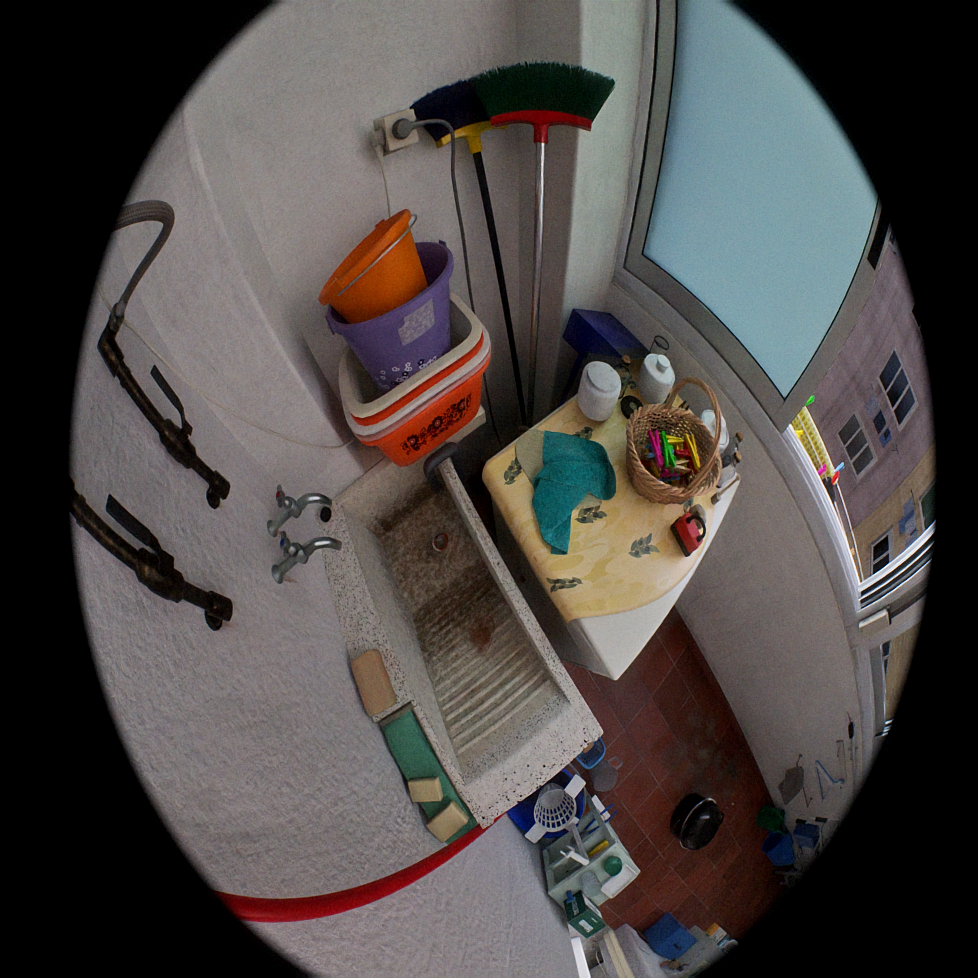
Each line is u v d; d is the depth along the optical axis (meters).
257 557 0.326
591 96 0.260
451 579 0.824
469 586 0.785
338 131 0.262
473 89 0.310
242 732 0.136
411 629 0.699
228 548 0.255
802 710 0.357
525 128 0.440
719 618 0.830
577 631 0.495
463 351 0.528
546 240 0.629
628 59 0.213
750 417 0.502
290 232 0.337
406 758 0.401
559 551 0.503
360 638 0.508
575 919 0.253
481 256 0.696
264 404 0.376
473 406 0.690
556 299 0.725
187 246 0.107
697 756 0.811
